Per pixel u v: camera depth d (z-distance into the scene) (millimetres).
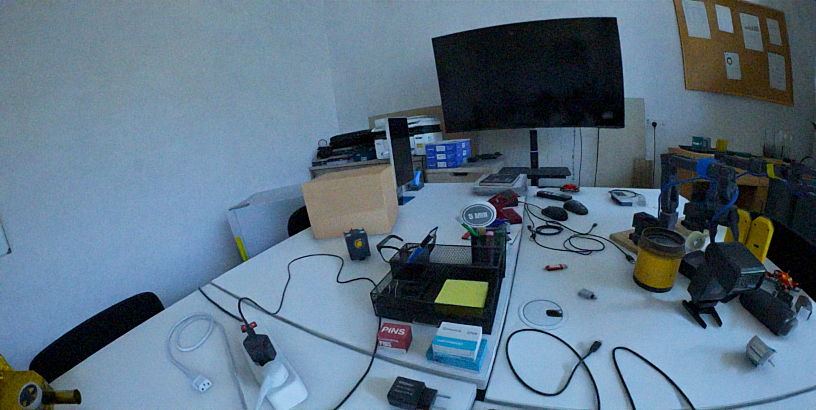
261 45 1718
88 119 731
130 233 1037
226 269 1654
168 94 1163
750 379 145
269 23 1730
